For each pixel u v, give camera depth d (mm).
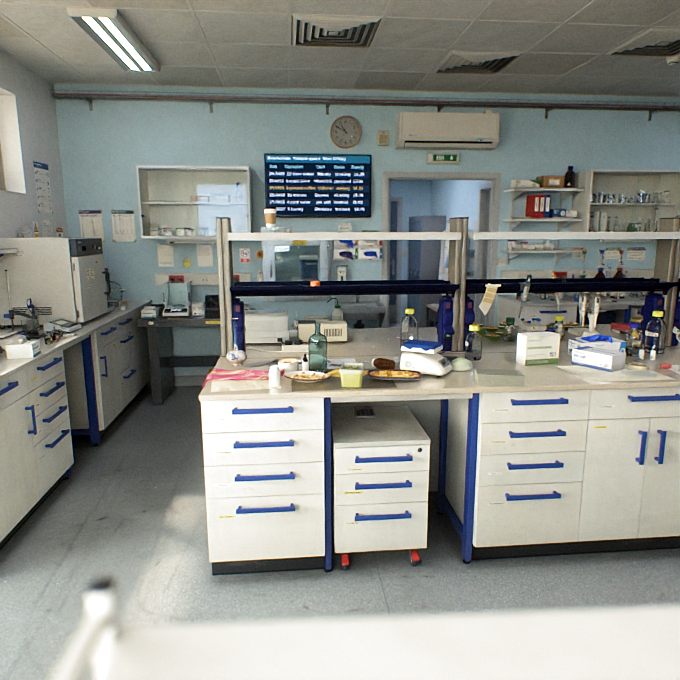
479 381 2430
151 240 5445
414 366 2607
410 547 2580
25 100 4544
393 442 2468
